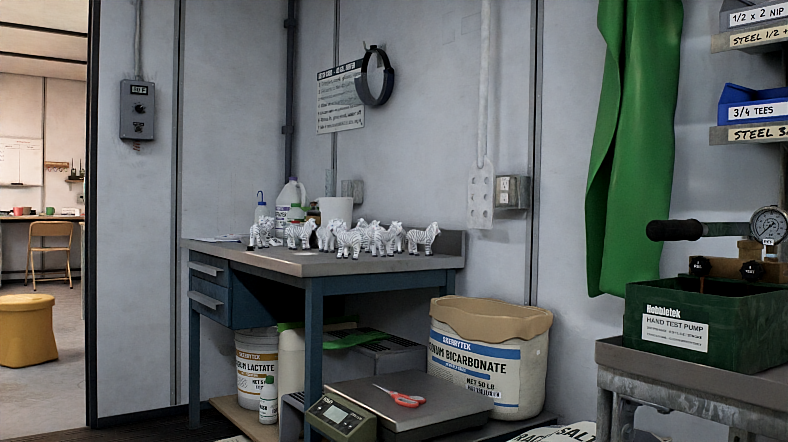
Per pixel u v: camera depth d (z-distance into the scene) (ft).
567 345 5.761
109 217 8.890
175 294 9.478
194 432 8.837
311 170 9.976
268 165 10.305
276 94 10.342
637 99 4.669
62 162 23.792
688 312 3.029
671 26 4.804
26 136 23.078
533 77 6.096
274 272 6.557
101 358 8.882
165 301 9.396
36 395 10.191
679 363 2.914
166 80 9.291
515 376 5.461
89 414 8.894
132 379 9.144
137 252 9.135
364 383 5.746
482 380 5.590
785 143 3.869
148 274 9.237
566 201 5.777
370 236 7.039
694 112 4.742
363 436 4.842
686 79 4.794
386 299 8.221
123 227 9.008
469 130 6.884
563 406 5.793
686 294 3.040
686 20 4.787
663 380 2.986
